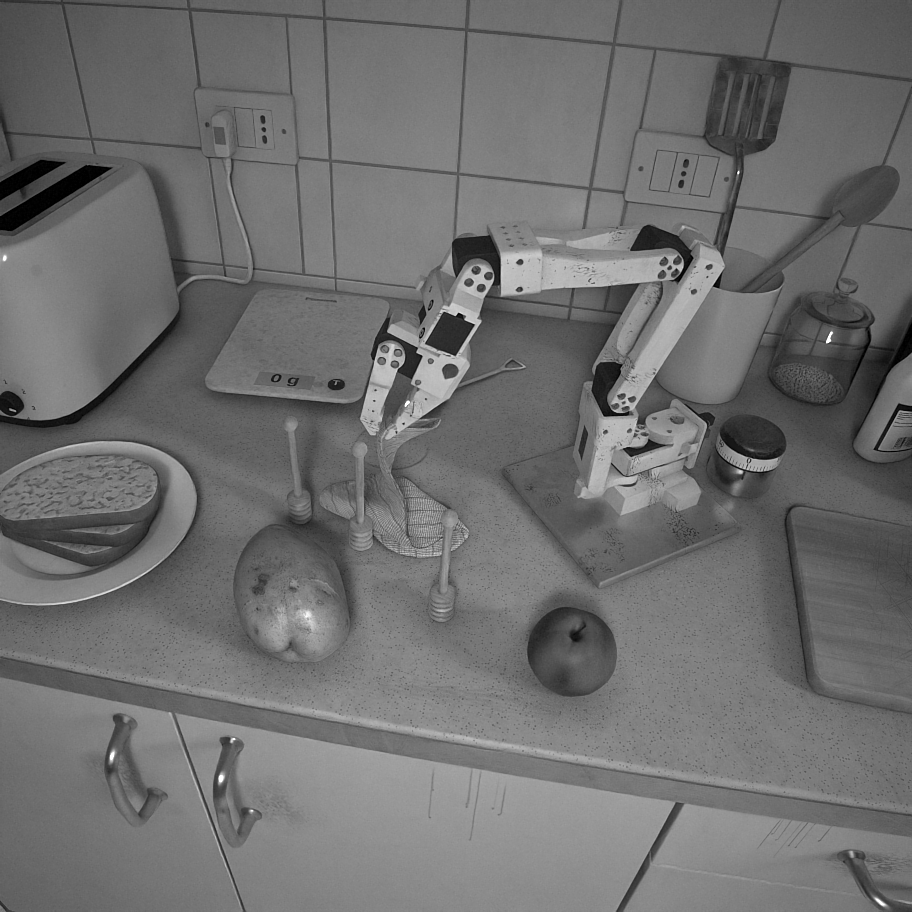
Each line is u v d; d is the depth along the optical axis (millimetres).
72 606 589
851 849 574
